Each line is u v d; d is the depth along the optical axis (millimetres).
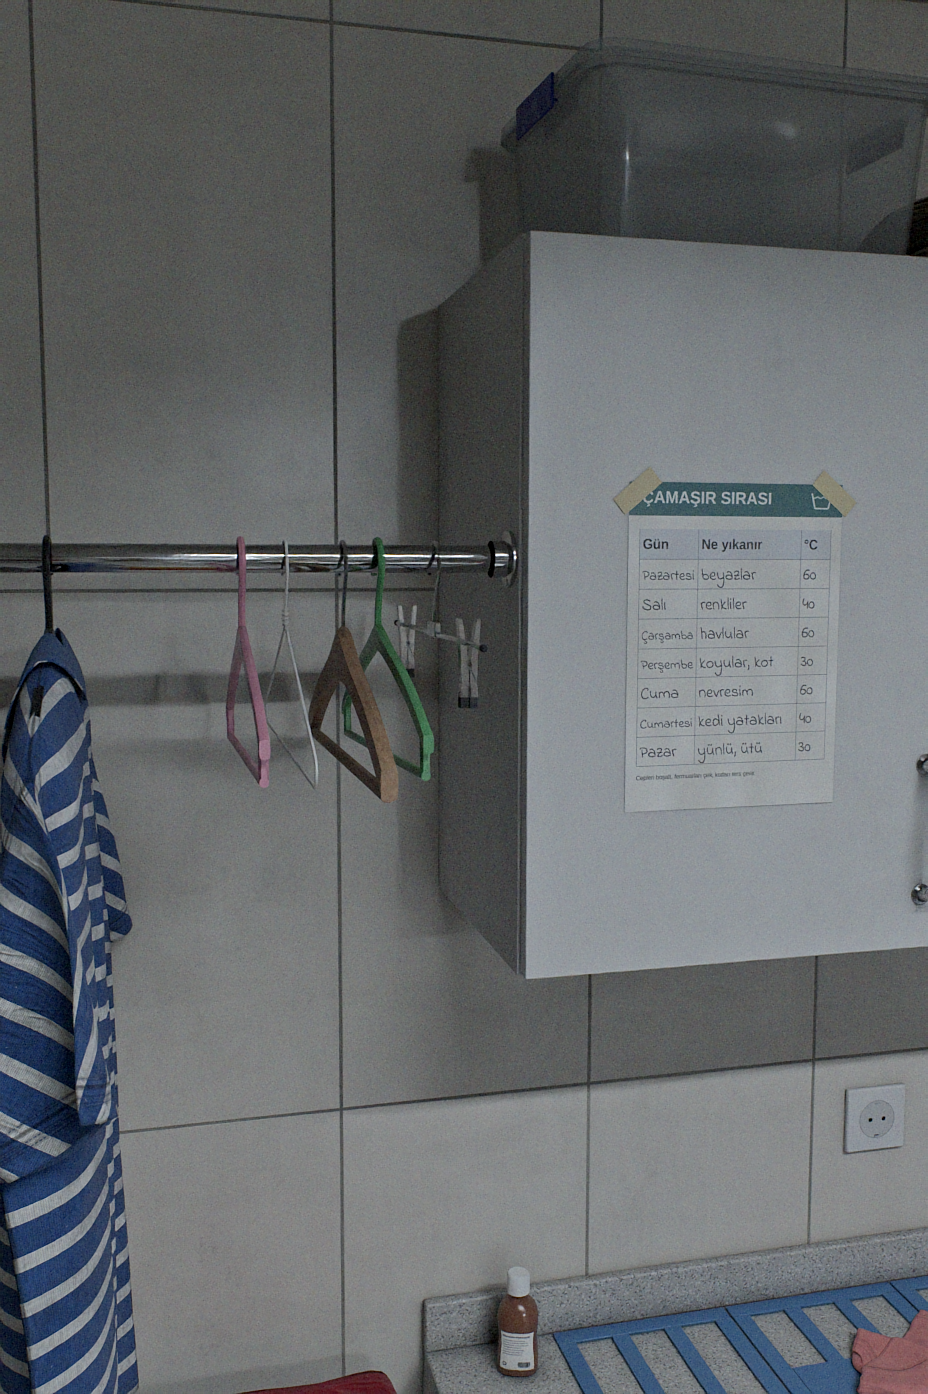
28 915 859
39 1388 905
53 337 1304
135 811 1372
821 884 1200
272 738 1401
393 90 1364
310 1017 1443
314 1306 1479
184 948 1400
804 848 1192
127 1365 1184
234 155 1330
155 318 1327
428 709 1441
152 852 1381
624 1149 1558
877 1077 1637
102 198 1303
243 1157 1440
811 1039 1607
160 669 1364
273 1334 1470
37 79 1277
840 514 1166
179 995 1404
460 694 1015
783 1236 1626
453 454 1344
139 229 1314
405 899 1457
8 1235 882
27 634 1327
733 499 1138
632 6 1419
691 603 1138
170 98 1309
